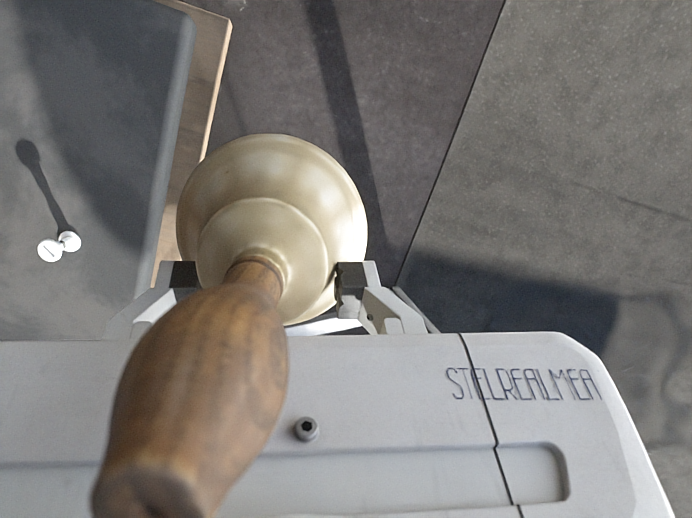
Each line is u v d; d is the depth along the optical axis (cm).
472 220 111.7
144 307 14.5
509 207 111.1
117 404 5.5
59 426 10.7
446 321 122.0
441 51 96.7
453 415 11.5
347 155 103.7
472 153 105.5
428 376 12.3
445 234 112.6
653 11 97.3
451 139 104.5
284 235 13.6
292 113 99.5
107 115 31.6
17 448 10.2
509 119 103.1
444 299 119.4
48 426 10.7
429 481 10.6
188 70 32.5
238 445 5.3
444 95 100.2
